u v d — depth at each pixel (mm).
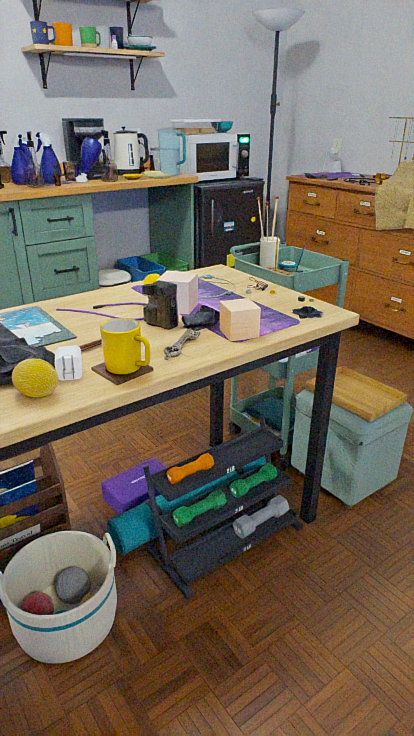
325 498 1808
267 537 1594
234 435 2154
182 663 1273
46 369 953
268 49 3364
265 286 1561
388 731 1135
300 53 3362
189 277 1367
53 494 1483
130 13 2771
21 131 2673
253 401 2175
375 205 2660
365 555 1579
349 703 1188
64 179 2651
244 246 1895
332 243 2990
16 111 2625
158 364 1108
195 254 3063
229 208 3000
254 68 3355
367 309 2914
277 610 1407
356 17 2981
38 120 2702
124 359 1027
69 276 2592
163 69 2998
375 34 2916
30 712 1171
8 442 889
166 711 1172
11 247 2370
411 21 2736
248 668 1262
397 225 2598
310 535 1652
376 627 1362
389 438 1681
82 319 1341
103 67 2796
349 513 1742
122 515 1578
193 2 2956
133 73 2900
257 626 1364
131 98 2950
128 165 2770
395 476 1820
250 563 1551
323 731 1135
